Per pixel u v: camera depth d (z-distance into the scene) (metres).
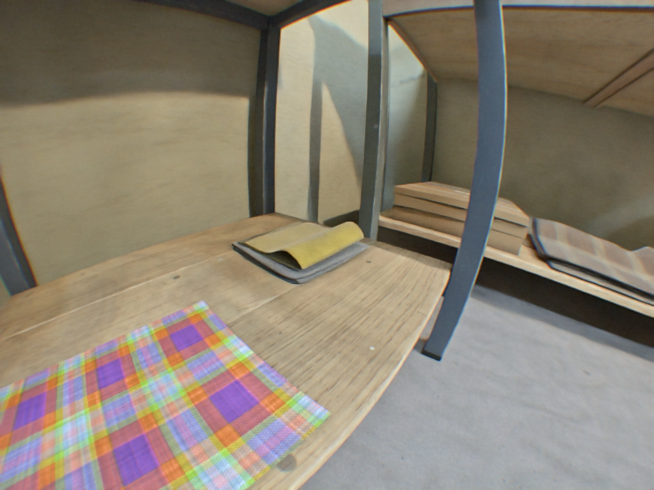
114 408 0.090
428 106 0.870
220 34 0.351
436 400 0.282
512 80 0.513
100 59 0.193
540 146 0.635
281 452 0.096
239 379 0.143
